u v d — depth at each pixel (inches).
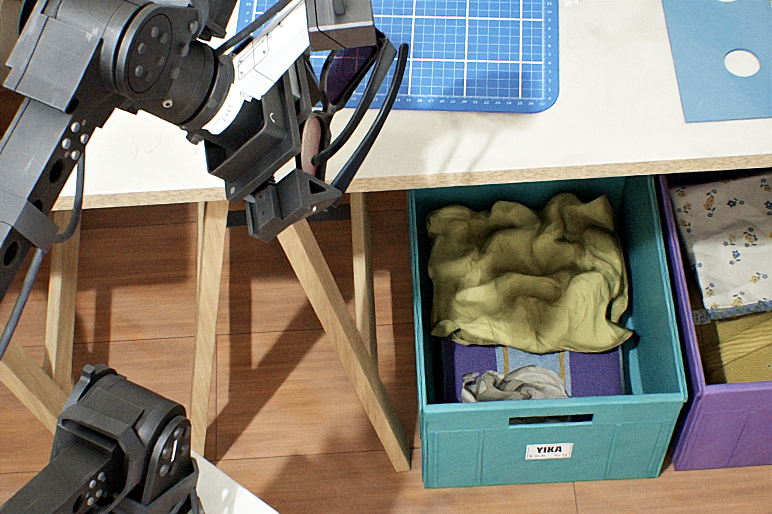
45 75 32.59
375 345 72.05
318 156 39.68
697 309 78.35
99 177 50.31
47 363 70.45
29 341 81.16
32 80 32.61
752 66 51.99
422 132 50.91
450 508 75.48
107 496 43.09
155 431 43.06
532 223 78.50
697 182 79.34
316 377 79.54
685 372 71.47
